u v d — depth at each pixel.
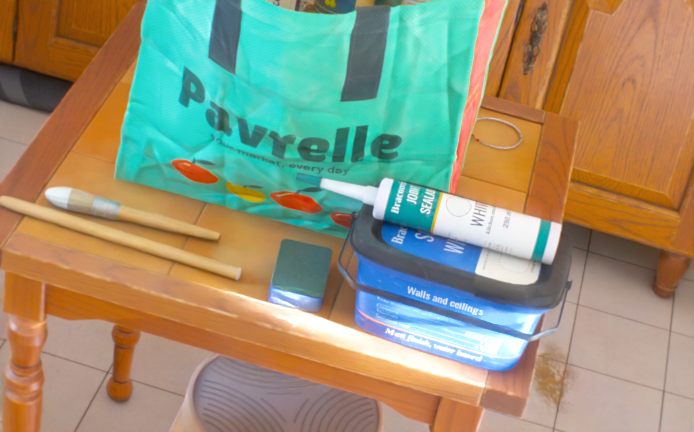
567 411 2.978
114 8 3.204
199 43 1.815
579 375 3.073
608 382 3.072
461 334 1.828
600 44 3.000
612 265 3.401
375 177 1.908
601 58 3.016
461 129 2.020
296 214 2.007
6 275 1.951
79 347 2.873
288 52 1.732
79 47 3.275
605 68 3.025
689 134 3.064
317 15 1.690
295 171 1.898
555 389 3.024
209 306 1.857
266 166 1.900
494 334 1.817
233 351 1.953
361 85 1.782
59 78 3.461
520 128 2.323
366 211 1.838
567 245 1.857
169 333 1.959
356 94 1.792
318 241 2.003
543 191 2.194
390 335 1.858
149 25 1.871
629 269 3.401
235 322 1.857
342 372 1.934
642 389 3.073
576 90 3.066
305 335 1.847
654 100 3.038
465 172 2.197
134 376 2.838
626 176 3.143
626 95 3.046
